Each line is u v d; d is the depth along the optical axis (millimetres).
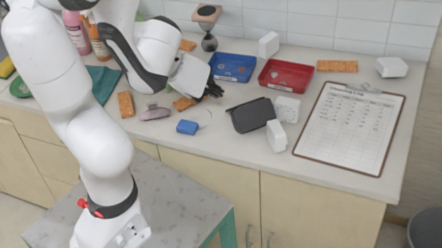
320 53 1514
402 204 1878
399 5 1311
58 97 829
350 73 1426
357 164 1194
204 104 1458
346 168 1193
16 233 2333
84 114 934
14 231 2344
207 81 1318
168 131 1409
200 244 1141
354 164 1195
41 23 746
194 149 1349
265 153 1281
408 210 1887
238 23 1607
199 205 1203
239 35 1642
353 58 1468
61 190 2039
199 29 1706
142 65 1024
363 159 1200
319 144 1260
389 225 1980
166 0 1681
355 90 1368
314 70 1425
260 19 1555
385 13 1346
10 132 1858
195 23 1695
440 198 1762
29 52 758
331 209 1273
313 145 1262
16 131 1830
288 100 1303
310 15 1460
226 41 1654
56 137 1709
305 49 1542
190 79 1251
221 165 1362
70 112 939
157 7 1723
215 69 1556
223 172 1382
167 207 1218
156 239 1159
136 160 1350
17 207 2447
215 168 1386
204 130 1383
